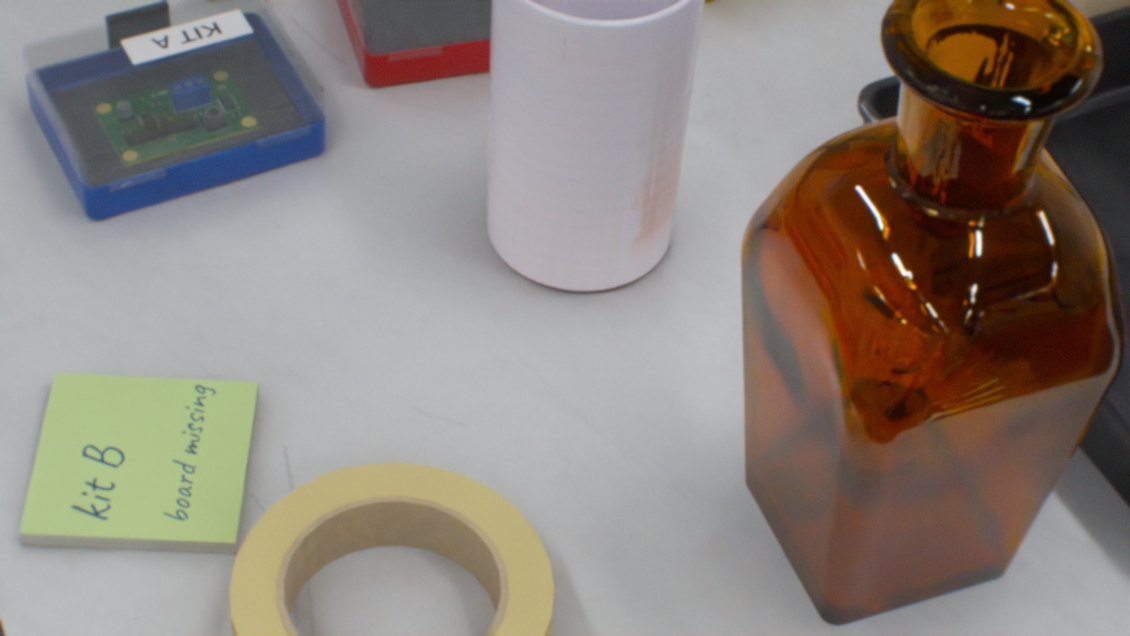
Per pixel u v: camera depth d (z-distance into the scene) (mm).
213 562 799
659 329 889
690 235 926
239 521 808
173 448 825
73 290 886
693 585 804
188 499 809
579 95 823
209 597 789
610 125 833
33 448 831
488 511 790
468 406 856
